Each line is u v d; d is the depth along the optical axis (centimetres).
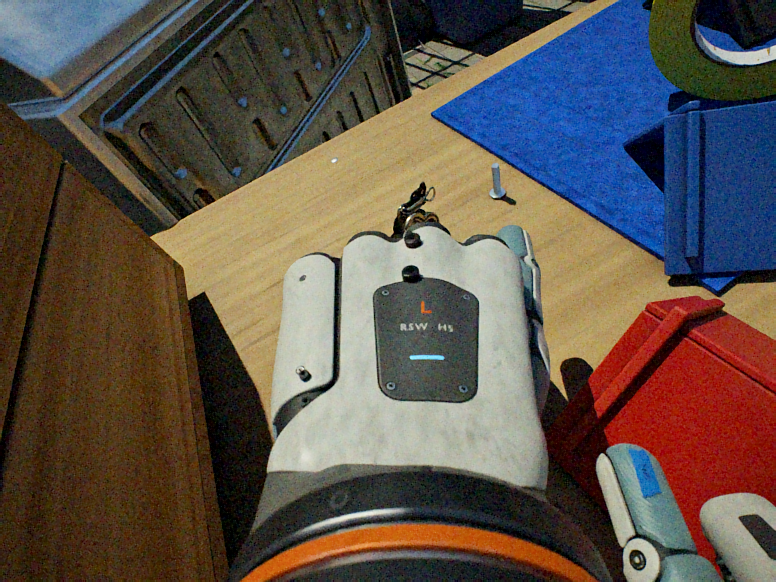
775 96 29.1
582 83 36.0
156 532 16.1
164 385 22.0
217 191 54.7
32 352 15.0
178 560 16.4
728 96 29.7
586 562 5.0
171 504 17.7
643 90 33.3
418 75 199.1
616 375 17.5
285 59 63.0
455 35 201.9
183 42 48.8
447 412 8.5
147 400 20.0
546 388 11.1
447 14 197.3
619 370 17.4
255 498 22.9
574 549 5.0
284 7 61.2
